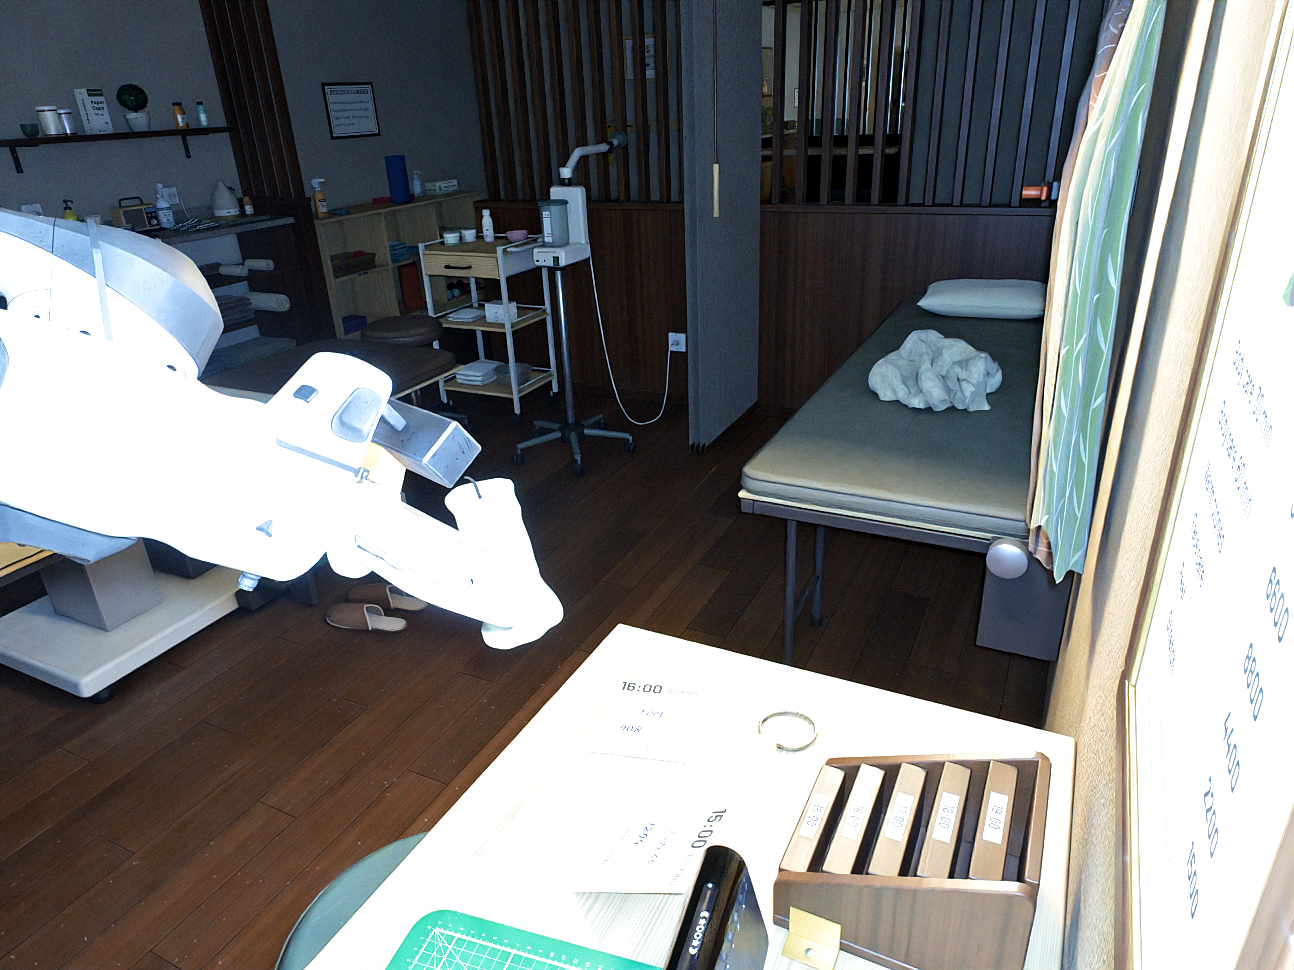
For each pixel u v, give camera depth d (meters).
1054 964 0.643
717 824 0.708
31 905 1.671
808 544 2.855
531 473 3.504
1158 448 0.603
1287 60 0.305
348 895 1.021
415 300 6.044
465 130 6.723
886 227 3.437
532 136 7.096
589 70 6.652
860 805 0.707
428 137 6.369
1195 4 0.972
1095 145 0.795
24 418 0.348
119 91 4.233
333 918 0.993
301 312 5.056
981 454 1.859
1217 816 0.223
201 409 0.404
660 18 3.536
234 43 4.869
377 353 3.199
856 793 0.719
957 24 5.435
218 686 2.287
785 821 0.780
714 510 3.119
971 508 1.647
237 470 0.414
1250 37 0.496
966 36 5.438
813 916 0.656
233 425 0.419
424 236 6.121
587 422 3.742
